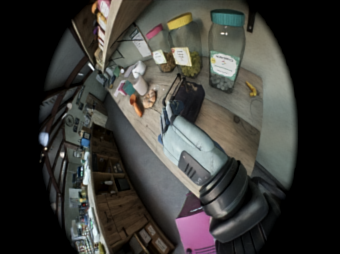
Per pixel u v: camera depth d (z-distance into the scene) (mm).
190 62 222
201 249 244
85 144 1140
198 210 380
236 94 188
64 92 1161
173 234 798
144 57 598
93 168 841
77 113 3831
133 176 1454
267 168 362
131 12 118
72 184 2775
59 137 2112
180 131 77
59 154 1832
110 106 3705
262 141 307
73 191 2396
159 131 299
